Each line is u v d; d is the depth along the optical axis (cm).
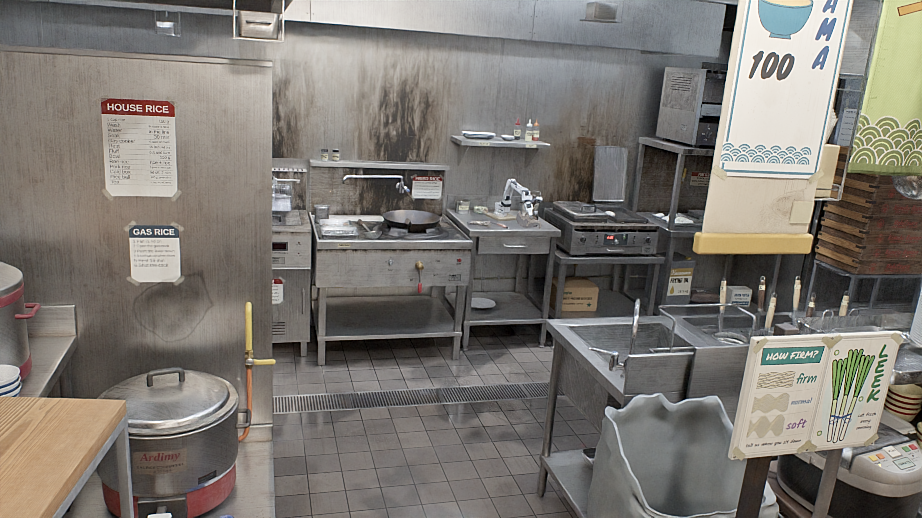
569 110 495.8
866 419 153.6
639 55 498.2
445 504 300.7
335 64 446.0
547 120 493.6
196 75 220.9
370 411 373.9
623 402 231.0
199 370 247.4
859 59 280.7
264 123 230.3
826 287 498.9
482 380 420.1
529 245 450.3
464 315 455.2
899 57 137.7
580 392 274.8
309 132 453.4
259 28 161.6
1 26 392.4
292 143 452.3
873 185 431.4
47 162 216.5
